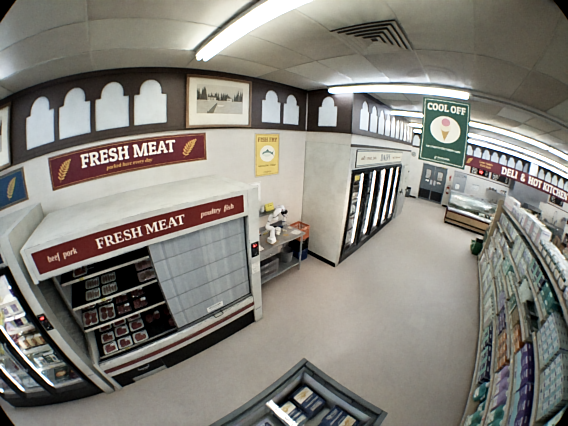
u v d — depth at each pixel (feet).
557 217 12.254
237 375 6.829
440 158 4.805
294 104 12.040
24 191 3.324
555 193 9.589
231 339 8.605
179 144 8.030
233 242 7.602
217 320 7.812
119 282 6.007
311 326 9.596
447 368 5.959
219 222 6.720
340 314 10.322
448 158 4.626
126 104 5.823
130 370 5.105
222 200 6.569
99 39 2.577
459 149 4.311
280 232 13.136
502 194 20.420
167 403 4.929
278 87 10.707
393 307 10.486
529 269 4.600
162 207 5.248
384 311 10.271
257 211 7.799
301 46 5.517
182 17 3.117
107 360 4.429
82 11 1.193
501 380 2.813
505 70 2.607
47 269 2.812
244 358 7.680
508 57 1.973
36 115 2.992
